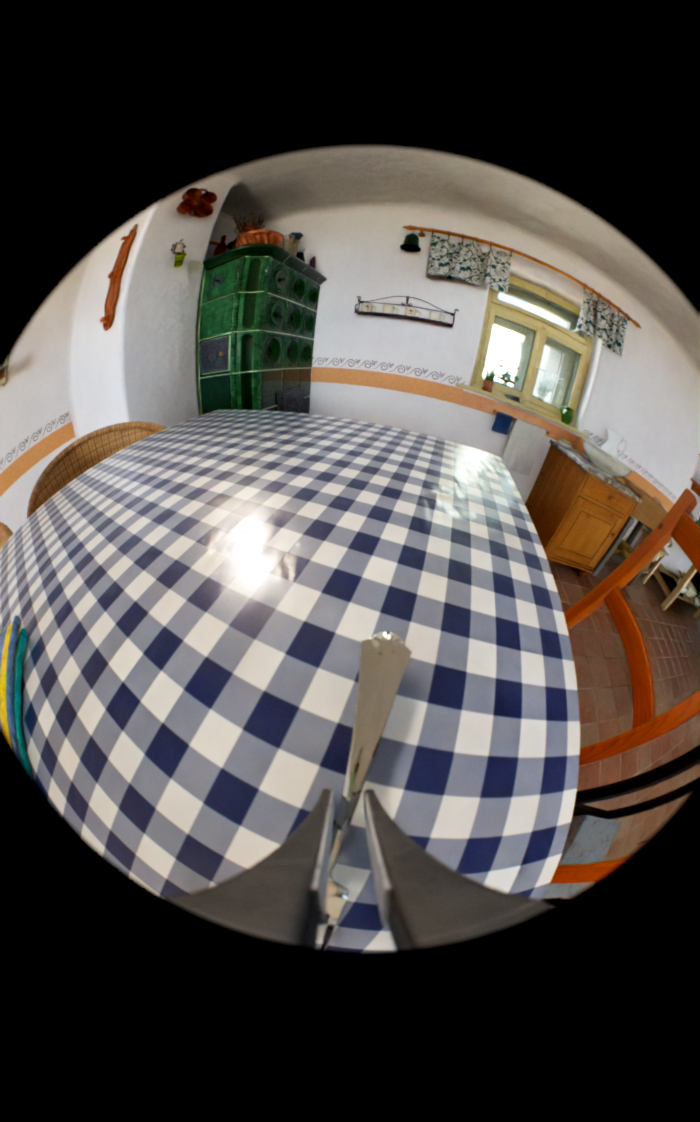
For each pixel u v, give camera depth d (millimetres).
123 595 130
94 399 555
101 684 78
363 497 270
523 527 272
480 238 545
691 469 829
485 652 143
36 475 453
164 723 80
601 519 1113
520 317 974
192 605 141
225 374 916
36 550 121
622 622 324
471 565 206
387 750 95
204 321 709
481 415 1449
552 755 84
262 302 713
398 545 214
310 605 158
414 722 108
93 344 346
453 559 209
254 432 431
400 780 83
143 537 179
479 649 144
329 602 161
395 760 91
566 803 55
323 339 1317
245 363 910
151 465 302
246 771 76
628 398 906
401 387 1462
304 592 165
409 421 1608
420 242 690
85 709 59
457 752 94
